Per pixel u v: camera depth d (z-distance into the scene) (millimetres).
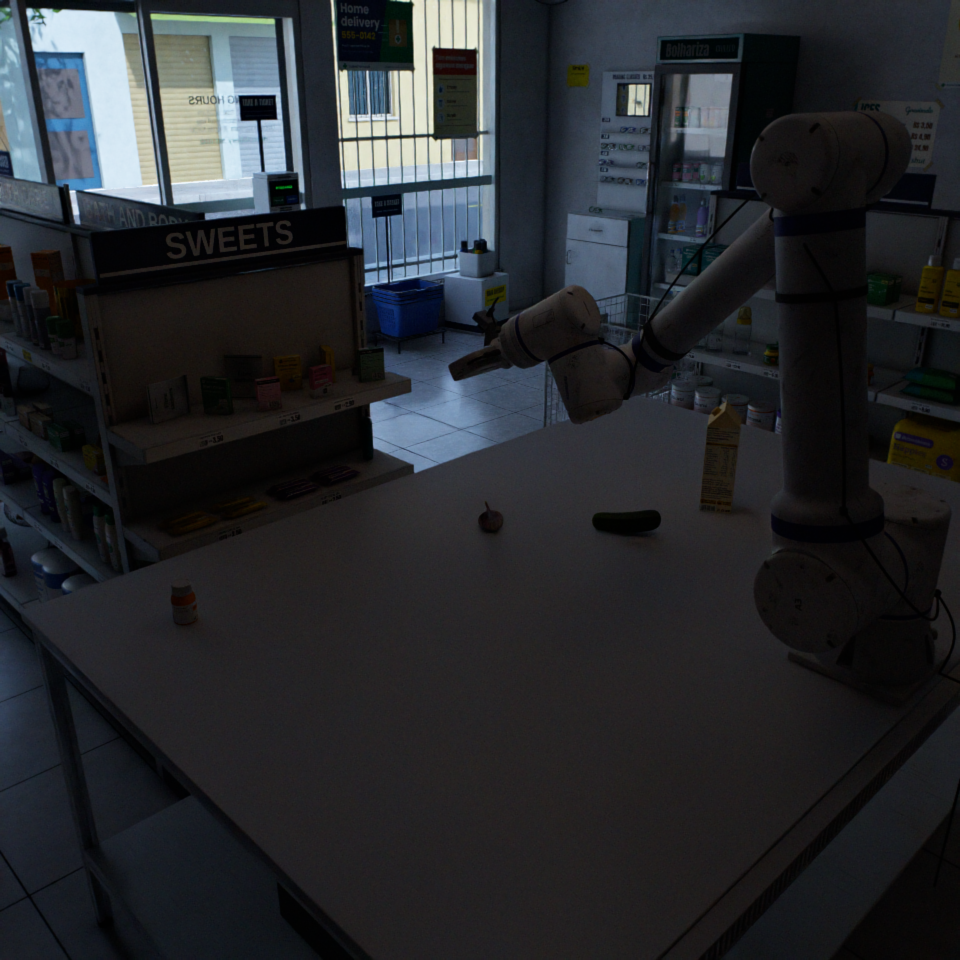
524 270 7632
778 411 3484
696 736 1443
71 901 2160
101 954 2028
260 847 1238
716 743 1427
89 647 1675
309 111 5910
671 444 2594
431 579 1899
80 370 2450
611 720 1479
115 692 1552
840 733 1448
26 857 2283
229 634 1713
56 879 2219
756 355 3564
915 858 2270
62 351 2543
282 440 2493
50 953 2031
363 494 2289
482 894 1165
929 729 1503
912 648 1528
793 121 1203
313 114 5935
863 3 5433
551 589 1860
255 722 1478
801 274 1267
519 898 1159
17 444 3542
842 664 1565
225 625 1741
